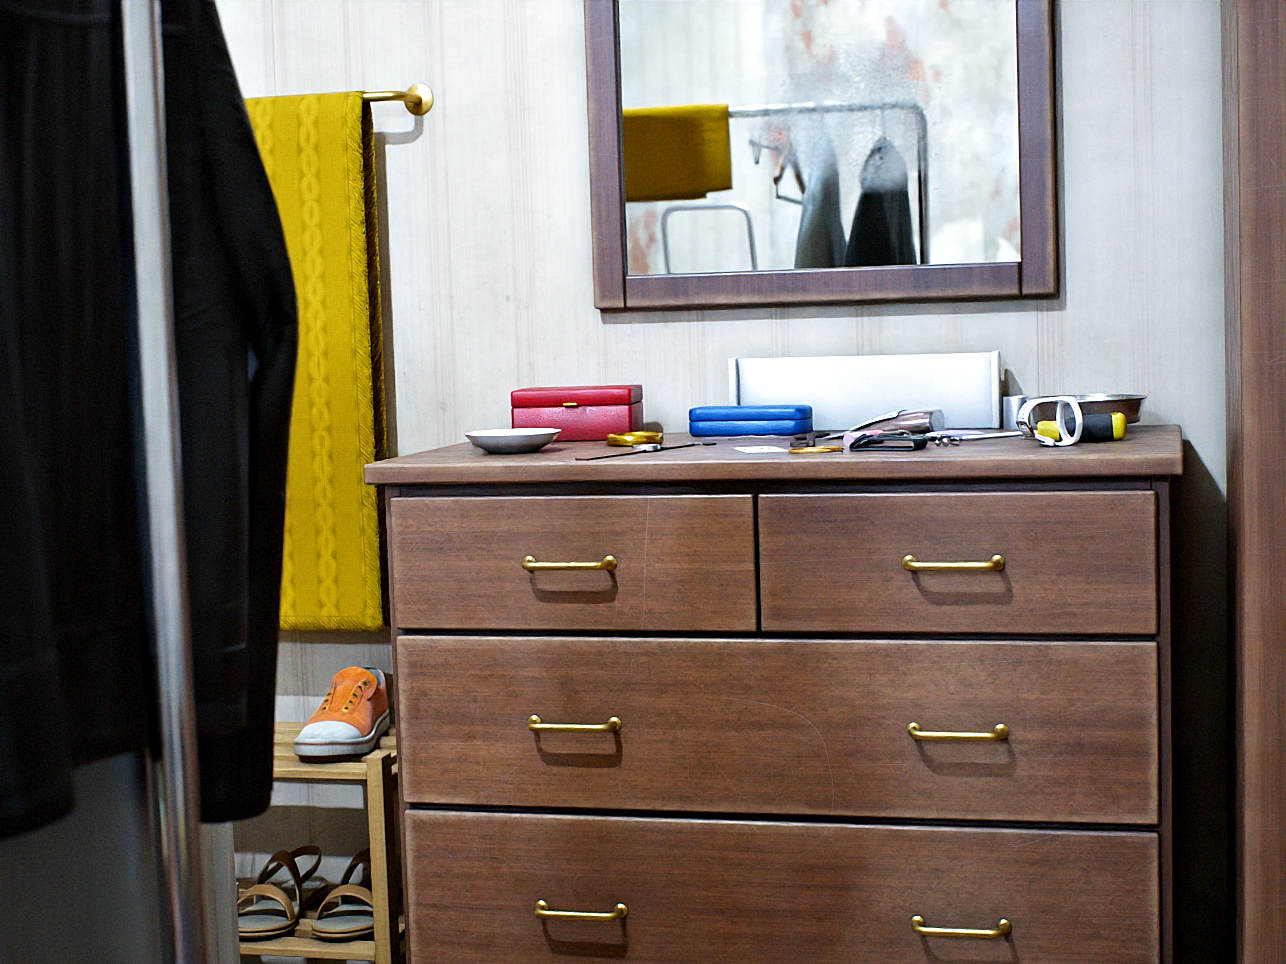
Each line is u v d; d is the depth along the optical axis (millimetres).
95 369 1147
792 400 2730
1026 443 2384
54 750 984
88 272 1135
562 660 2376
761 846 2337
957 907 2286
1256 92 1985
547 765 2393
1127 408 2496
